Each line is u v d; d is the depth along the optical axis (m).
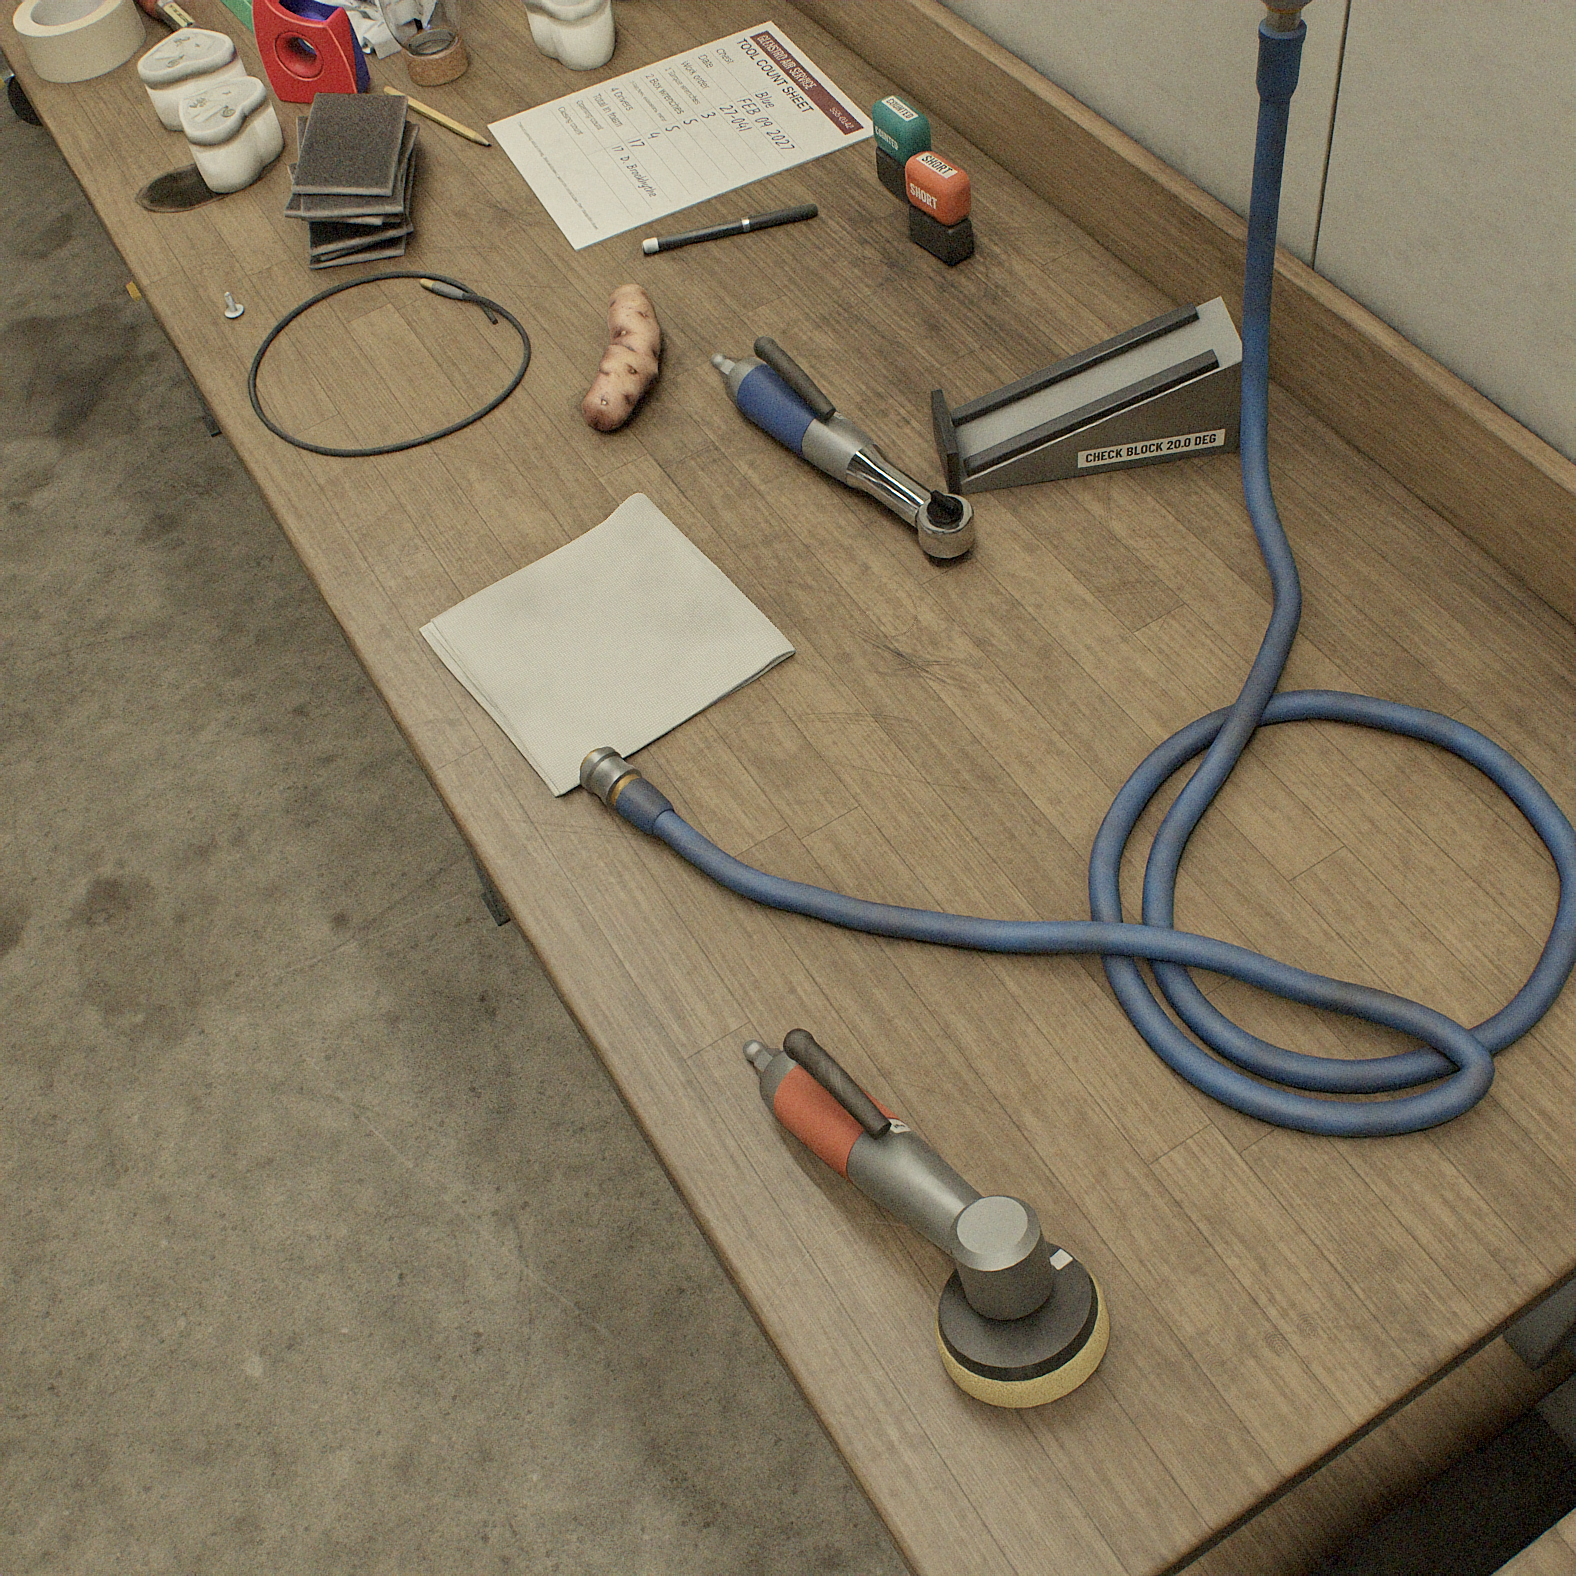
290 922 2.148
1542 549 1.025
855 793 1.021
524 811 1.041
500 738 1.077
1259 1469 0.773
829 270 1.313
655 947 0.974
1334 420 1.147
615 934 0.982
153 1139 1.988
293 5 1.499
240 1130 1.983
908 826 1.003
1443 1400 1.447
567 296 1.331
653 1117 0.912
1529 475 1.004
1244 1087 0.866
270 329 1.351
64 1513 1.740
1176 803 0.972
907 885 0.979
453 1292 1.839
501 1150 1.932
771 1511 1.670
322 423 1.275
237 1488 1.738
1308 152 1.069
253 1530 1.711
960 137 1.398
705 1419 1.730
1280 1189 0.850
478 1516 1.697
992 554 1.121
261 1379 1.804
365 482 1.231
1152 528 1.119
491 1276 1.845
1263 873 0.957
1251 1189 0.851
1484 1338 0.807
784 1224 0.869
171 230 1.451
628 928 0.984
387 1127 1.965
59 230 3.126
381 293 1.361
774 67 1.487
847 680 1.072
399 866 2.180
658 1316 1.799
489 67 1.545
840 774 1.031
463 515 1.199
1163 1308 0.822
